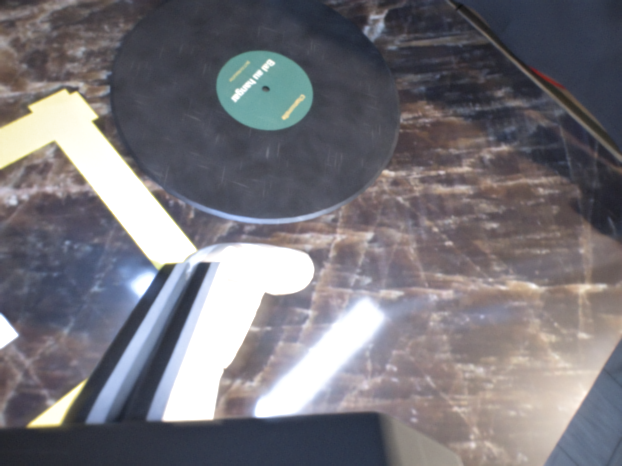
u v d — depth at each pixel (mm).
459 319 332
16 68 332
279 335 299
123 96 340
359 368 302
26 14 352
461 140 399
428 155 385
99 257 293
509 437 306
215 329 101
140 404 65
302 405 285
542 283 360
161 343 79
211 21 387
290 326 303
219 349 104
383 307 323
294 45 397
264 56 384
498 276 354
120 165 320
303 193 342
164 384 69
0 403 251
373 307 321
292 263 146
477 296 343
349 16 429
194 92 355
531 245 372
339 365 300
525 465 301
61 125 322
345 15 428
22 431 50
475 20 650
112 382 70
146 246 302
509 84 441
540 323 346
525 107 433
